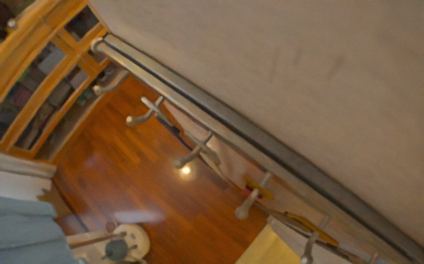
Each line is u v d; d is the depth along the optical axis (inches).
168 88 7.54
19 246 18.71
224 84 5.54
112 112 71.42
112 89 8.49
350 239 11.69
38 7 34.48
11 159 47.19
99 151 66.95
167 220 56.96
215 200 57.38
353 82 2.41
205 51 4.62
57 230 27.74
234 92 5.55
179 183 60.19
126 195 60.77
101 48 8.91
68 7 40.38
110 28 8.21
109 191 61.81
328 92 2.96
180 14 3.87
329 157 4.73
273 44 2.95
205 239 54.03
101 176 63.83
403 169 2.85
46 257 21.43
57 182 65.18
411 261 4.42
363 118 2.79
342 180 5.23
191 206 57.58
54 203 55.16
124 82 75.21
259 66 3.72
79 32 48.53
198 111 7.08
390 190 3.67
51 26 39.75
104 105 73.01
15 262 16.45
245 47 3.50
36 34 37.54
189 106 7.18
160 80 8.11
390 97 2.09
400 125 2.27
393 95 2.03
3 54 32.24
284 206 21.55
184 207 57.70
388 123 2.44
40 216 26.55
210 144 18.87
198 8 3.34
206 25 3.67
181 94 7.71
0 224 18.35
